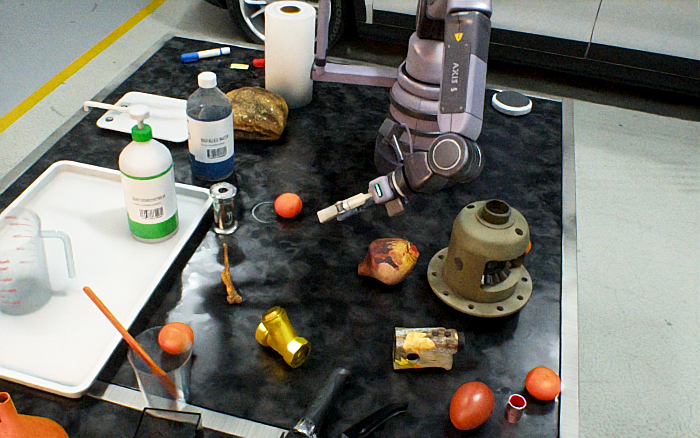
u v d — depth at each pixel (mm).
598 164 3120
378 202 954
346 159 1528
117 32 3885
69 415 973
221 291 1187
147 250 1250
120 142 1525
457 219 1123
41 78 3418
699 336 2316
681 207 2901
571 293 1239
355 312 1169
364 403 1025
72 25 3929
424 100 1362
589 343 2262
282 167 1488
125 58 3638
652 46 3172
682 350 2261
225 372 1053
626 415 2043
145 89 1718
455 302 1139
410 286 1227
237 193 1406
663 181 3048
